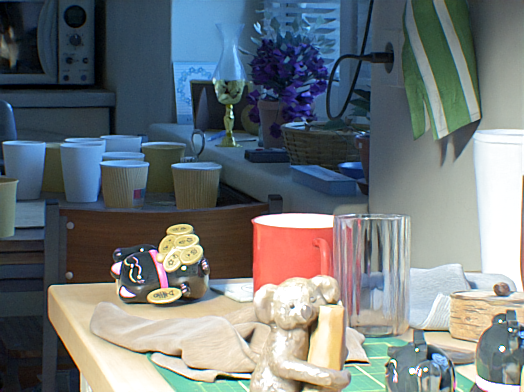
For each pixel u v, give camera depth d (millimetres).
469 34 1832
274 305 883
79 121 4469
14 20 4567
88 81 4630
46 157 3048
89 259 2400
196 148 3165
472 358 1235
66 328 1423
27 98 4411
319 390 881
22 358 3131
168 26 3691
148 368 1209
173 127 3583
